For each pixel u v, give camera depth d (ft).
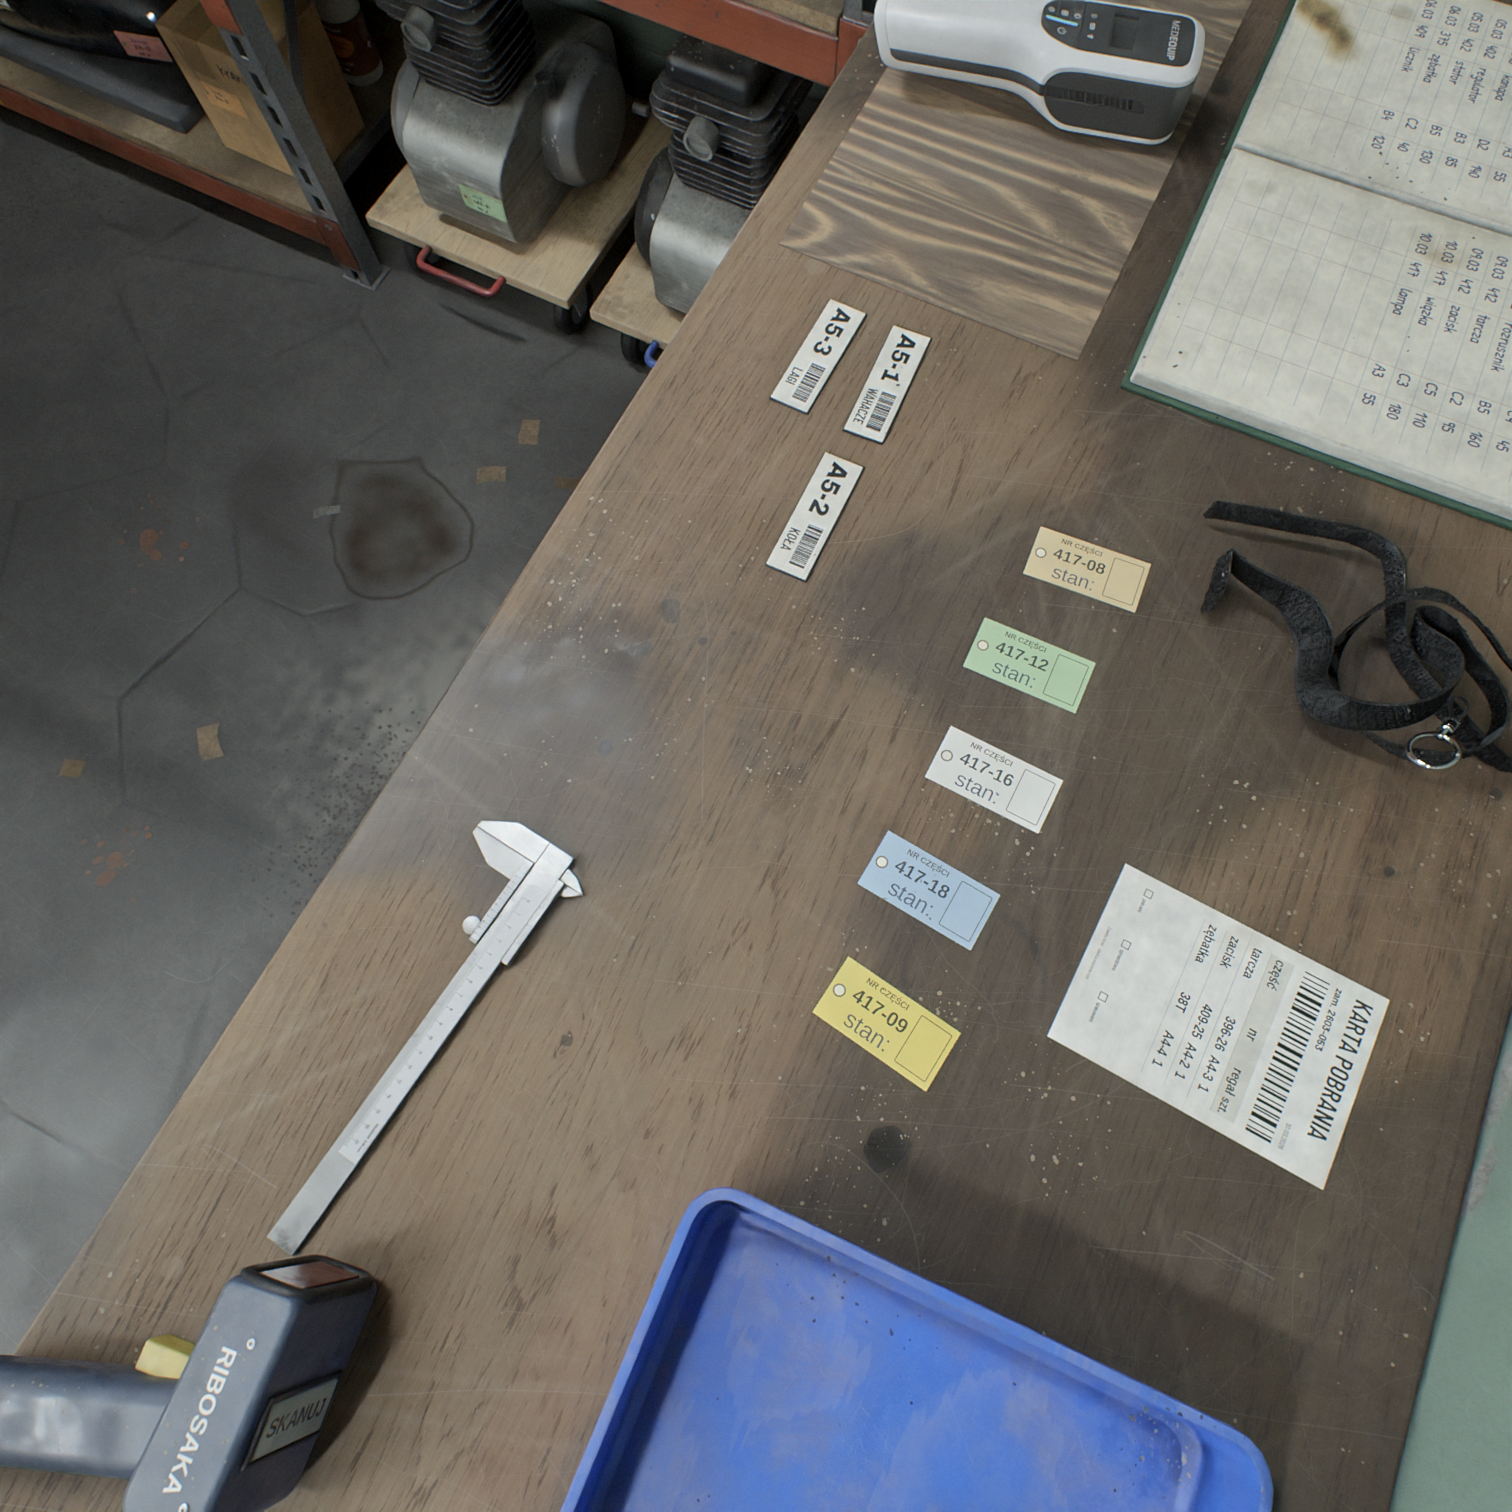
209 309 5.766
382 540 5.295
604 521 2.032
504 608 1.969
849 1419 1.532
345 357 5.665
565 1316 1.578
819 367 2.145
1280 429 2.063
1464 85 2.353
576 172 5.152
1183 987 1.736
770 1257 1.601
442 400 5.576
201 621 5.143
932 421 2.109
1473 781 1.858
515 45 4.633
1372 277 2.168
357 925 1.772
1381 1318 1.580
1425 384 2.081
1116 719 1.897
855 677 1.924
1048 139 2.352
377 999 1.731
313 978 1.743
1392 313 2.138
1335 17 2.423
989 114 2.376
